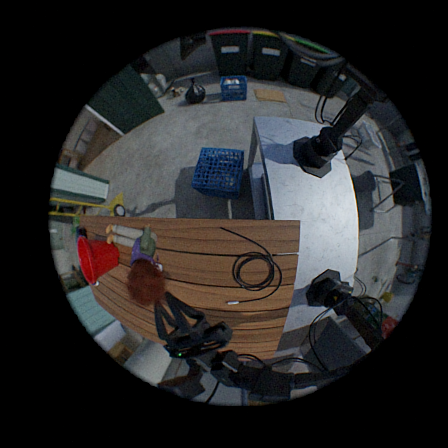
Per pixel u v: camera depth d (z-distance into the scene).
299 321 0.400
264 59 0.710
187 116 1.154
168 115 1.161
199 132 1.139
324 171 0.421
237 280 0.322
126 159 1.135
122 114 0.747
